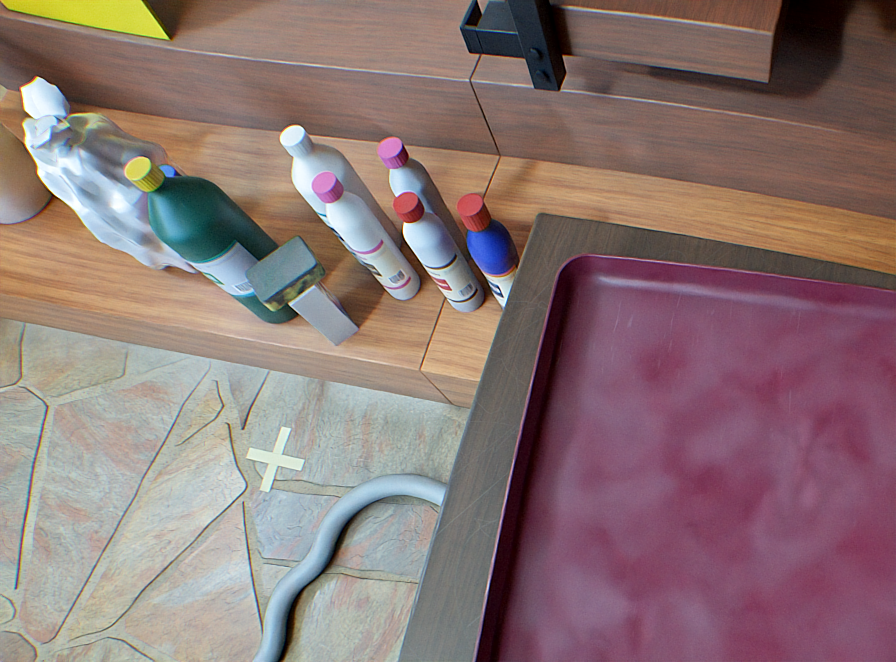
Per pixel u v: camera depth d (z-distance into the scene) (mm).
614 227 460
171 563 1099
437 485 1089
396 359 1020
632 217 1076
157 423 1161
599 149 1052
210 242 829
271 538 1106
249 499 1126
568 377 430
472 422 426
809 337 435
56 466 1143
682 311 440
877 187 1007
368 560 1096
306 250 881
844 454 417
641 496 411
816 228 1068
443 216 941
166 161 948
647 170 1082
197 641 1064
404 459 1138
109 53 1016
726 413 423
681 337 436
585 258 434
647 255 454
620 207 1081
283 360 1106
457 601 399
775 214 1075
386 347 1025
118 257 1077
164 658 1059
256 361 1145
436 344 1025
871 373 429
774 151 981
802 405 424
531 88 943
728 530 406
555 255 455
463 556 406
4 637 1067
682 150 1019
